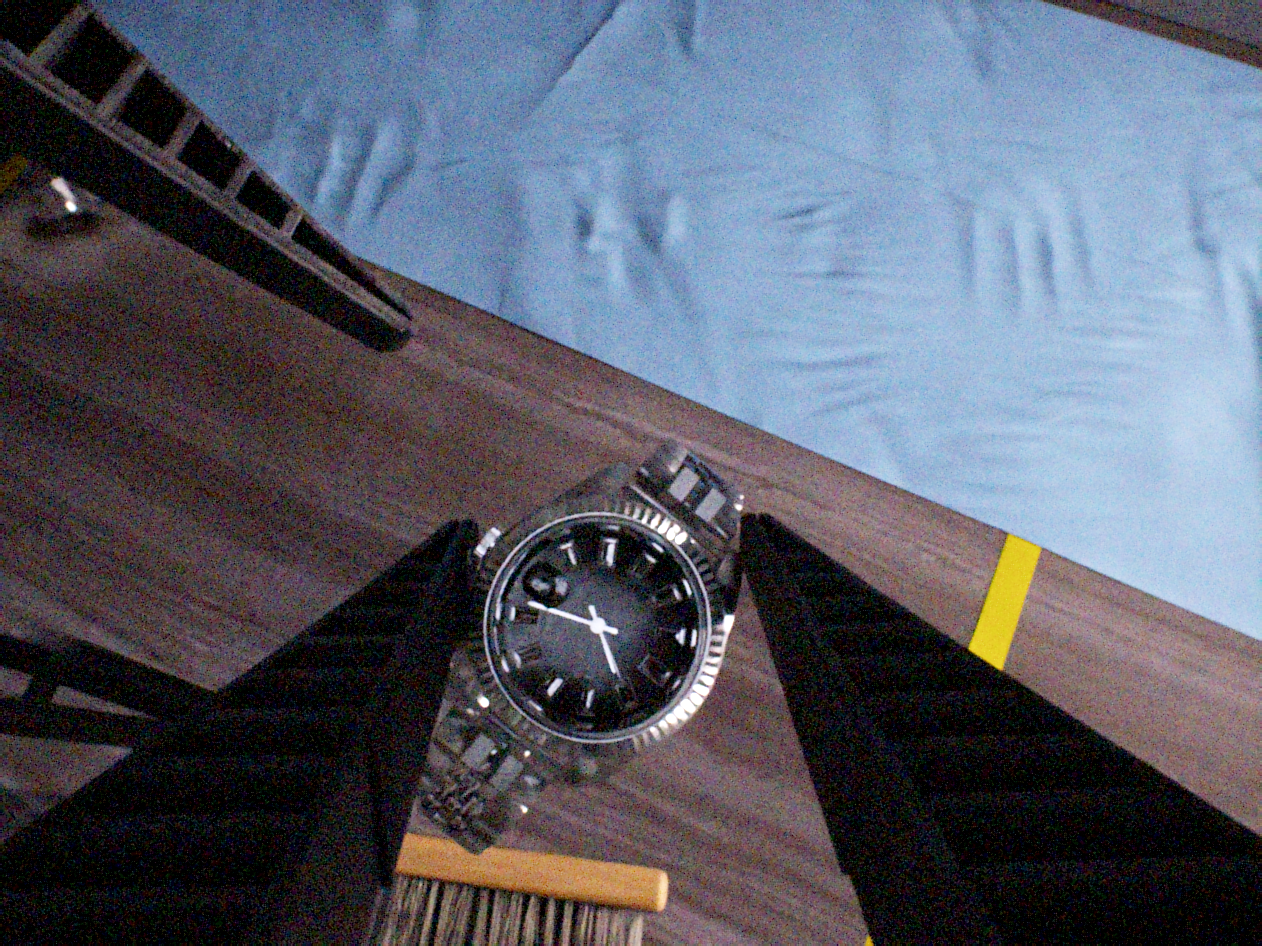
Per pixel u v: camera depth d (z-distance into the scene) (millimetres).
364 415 432
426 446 424
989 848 78
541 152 509
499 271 471
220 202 135
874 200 493
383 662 113
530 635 142
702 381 440
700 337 451
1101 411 432
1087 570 396
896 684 105
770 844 345
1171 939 69
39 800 352
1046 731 92
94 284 468
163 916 67
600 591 144
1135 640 382
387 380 441
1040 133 517
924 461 420
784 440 426
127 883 77
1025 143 513
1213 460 420
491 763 146
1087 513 408
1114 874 68
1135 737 363
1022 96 531
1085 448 423
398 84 535
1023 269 471
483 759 139
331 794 80
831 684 100
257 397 436
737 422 430
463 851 327
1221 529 404
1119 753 84
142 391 438
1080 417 430
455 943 324
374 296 149
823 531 404
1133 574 394
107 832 76
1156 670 376
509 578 141
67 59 134
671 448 165
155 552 400
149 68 134
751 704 369
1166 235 482
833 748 97
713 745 362
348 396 437
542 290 465
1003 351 448
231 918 67
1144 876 68
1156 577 394
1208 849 74
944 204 492
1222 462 419
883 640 113
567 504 144
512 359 446
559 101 528
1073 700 370
